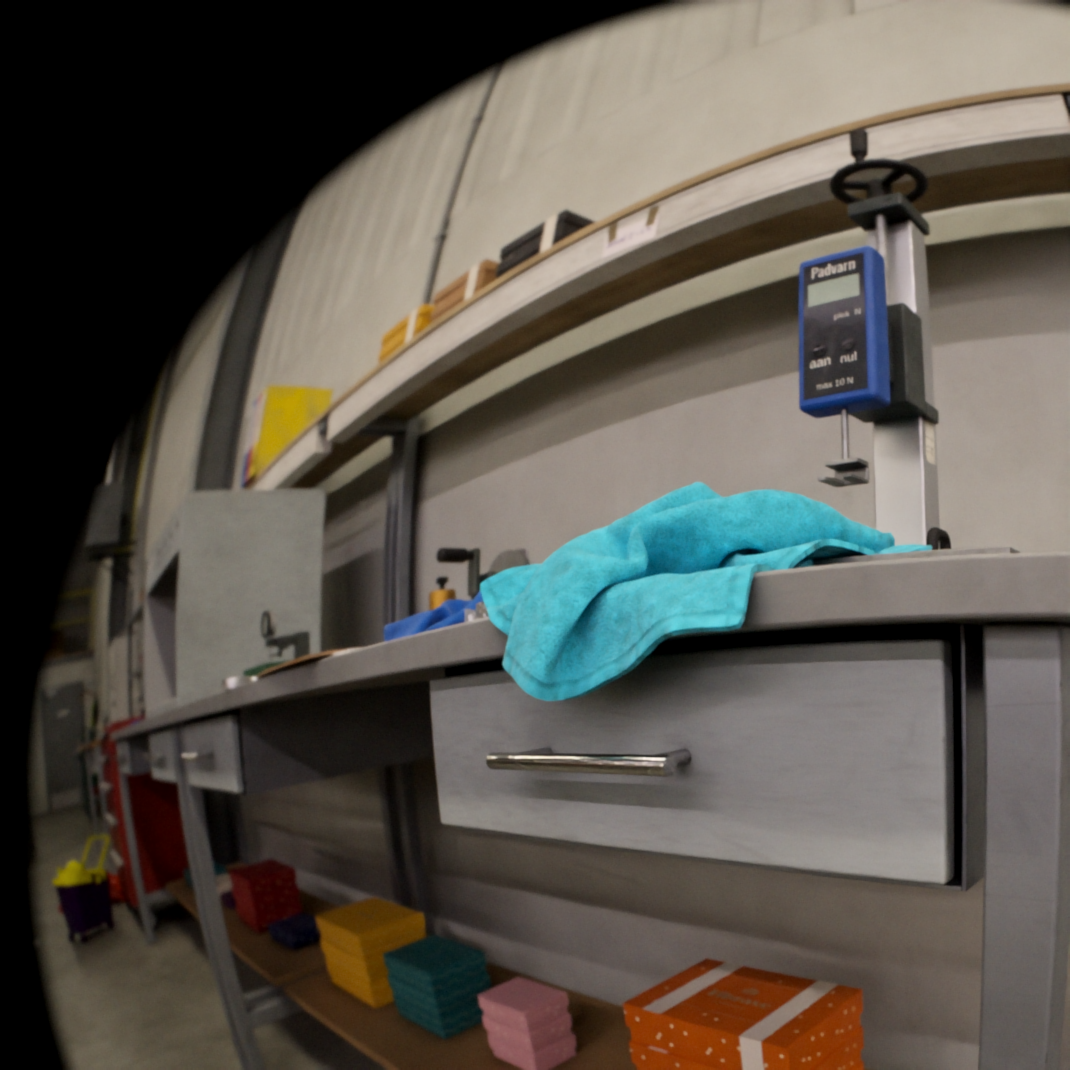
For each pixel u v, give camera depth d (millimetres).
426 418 1585
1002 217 919
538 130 1315
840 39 904
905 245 607
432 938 1388
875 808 413
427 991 1229
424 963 1255
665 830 480
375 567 1772
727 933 1406
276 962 1512
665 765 416
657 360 1242
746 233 961
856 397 547
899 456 664
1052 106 568
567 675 432
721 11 982
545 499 1423
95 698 6959
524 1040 1132
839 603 366
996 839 386
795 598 376
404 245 1584
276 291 2175
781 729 429
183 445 3079
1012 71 810
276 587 1366
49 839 4225
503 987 1208
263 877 1714
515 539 1481
